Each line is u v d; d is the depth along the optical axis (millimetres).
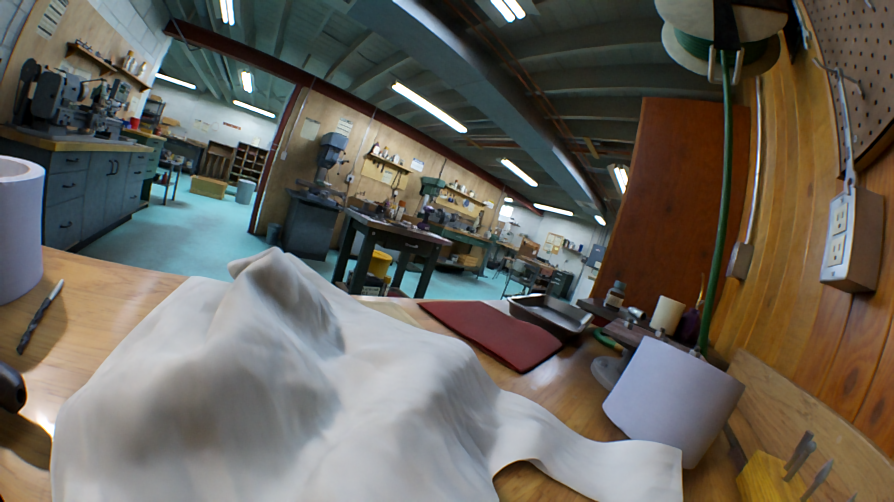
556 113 2085
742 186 622
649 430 125
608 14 1042
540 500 95
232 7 1317
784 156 306
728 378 106
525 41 1560
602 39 1127
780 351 196
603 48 1138
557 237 7338
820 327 121
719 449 133
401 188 4209
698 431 104
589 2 1021
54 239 442
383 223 1677
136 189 1429
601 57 1428
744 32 227
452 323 319
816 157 175
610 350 405
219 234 2333
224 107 5217
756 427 153
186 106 4467
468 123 3318
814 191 185
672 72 1128
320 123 3056
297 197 2507
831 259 102
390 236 1786
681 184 809
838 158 101
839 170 102
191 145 4559
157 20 1138
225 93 4500
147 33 1105
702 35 298
